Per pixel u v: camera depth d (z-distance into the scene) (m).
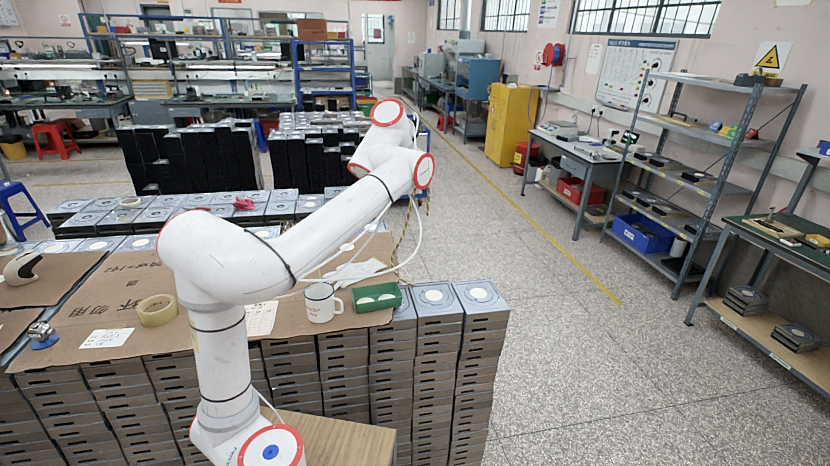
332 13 10.361
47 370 1.000
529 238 3.693
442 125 7.485
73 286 1.255
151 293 1.232
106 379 1.047
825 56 2.216
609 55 3.912
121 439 1.153
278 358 1.129
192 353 1.065
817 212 2.306
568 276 3.131
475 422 1.462
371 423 1.361
